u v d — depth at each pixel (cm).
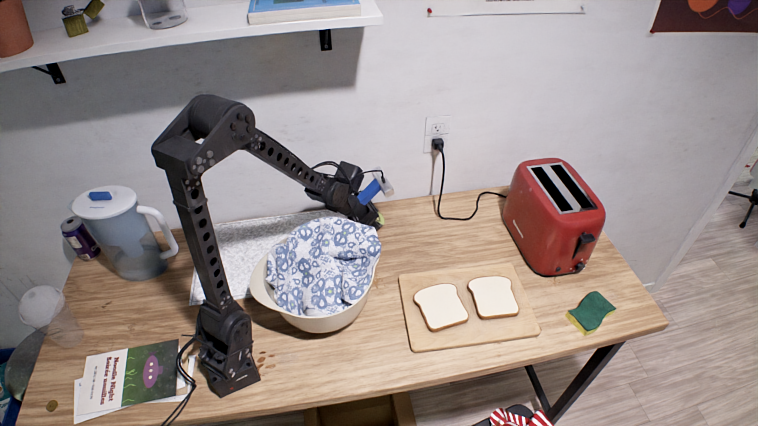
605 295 99.6
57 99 86.8
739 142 141.3
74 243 102.2
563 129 121.3
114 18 78.5
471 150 120.3
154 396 80.7
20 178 97.7
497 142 120.1
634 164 137.9
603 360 112.0
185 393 81.9
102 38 70.0
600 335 91.6
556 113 116.7
